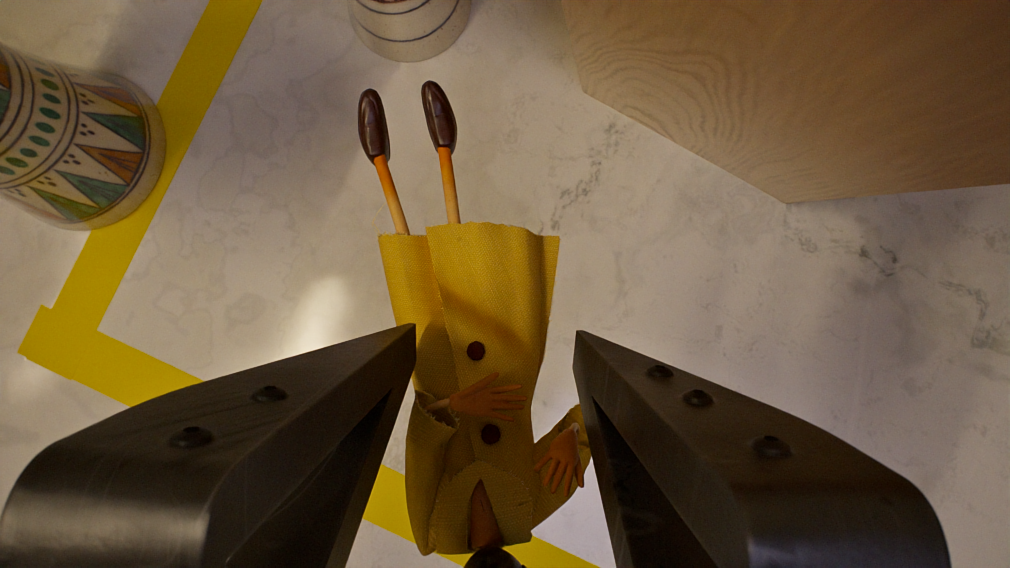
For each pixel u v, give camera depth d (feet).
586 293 1.267
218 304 1.297
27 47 1.381
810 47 0.620
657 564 0.299
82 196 1.216
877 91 0.629
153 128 1.307
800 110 0.781
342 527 0.311
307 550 0.297
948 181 0.740
